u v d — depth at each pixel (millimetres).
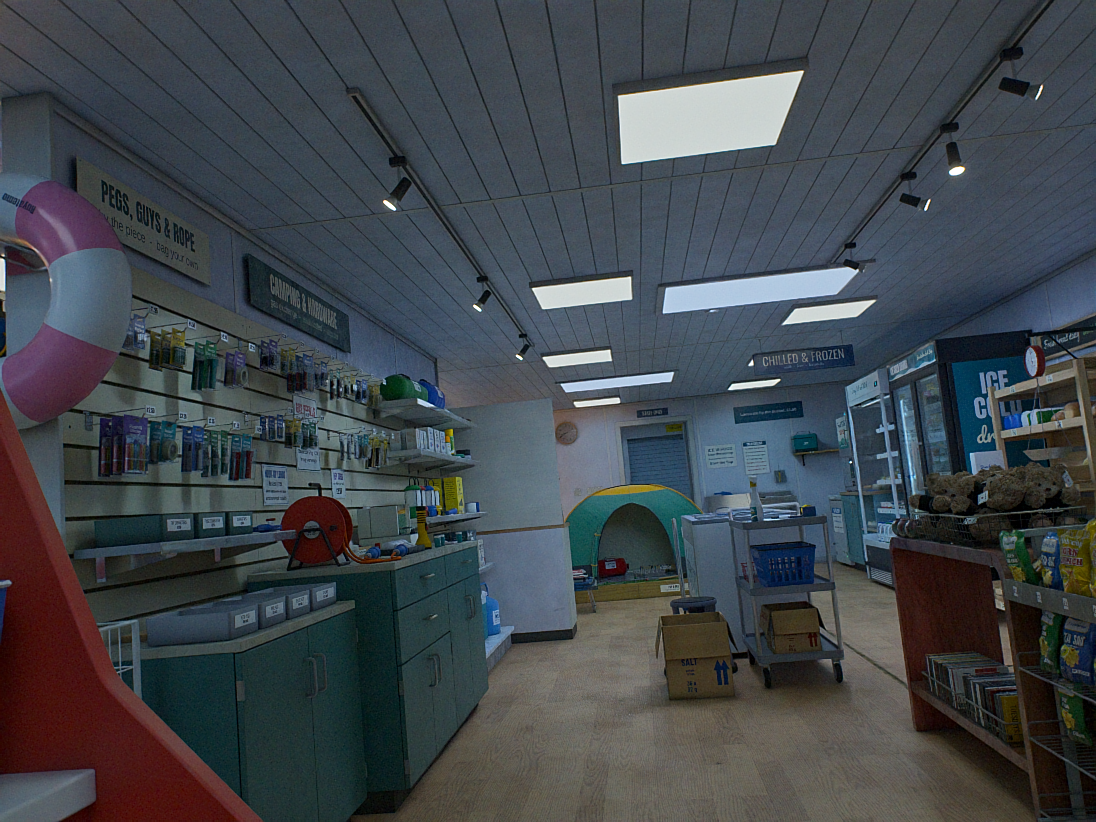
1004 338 6507
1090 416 5080
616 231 4264
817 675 4845
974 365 6509
